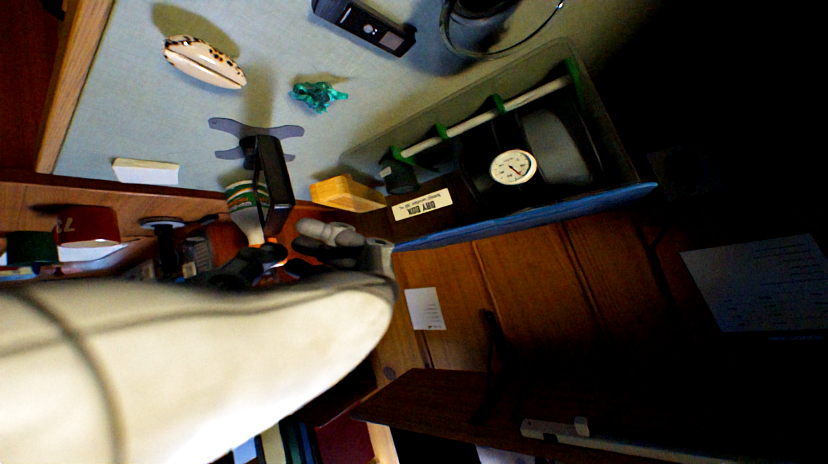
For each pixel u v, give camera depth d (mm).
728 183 459
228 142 403
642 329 523
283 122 379
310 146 458
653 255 504
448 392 598
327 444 756
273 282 803
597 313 563
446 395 586
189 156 421
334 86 327
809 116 413
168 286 53
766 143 436
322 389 93
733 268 457
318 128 409
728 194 459
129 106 300
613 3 281
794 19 359
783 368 431
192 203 635
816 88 409
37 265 606
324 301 76
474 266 703
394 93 361
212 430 53
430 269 770
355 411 589
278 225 406
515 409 479
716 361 471
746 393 421
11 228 589
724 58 422
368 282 95
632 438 356
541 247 615
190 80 281
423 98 383
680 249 492
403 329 824
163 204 610
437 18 261
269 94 321
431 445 560
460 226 346
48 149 345
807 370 419
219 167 473
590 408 454
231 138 394
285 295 71
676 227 495
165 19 218
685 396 440
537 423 420
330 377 88
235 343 53
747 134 446
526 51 328
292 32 249
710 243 475
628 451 346
